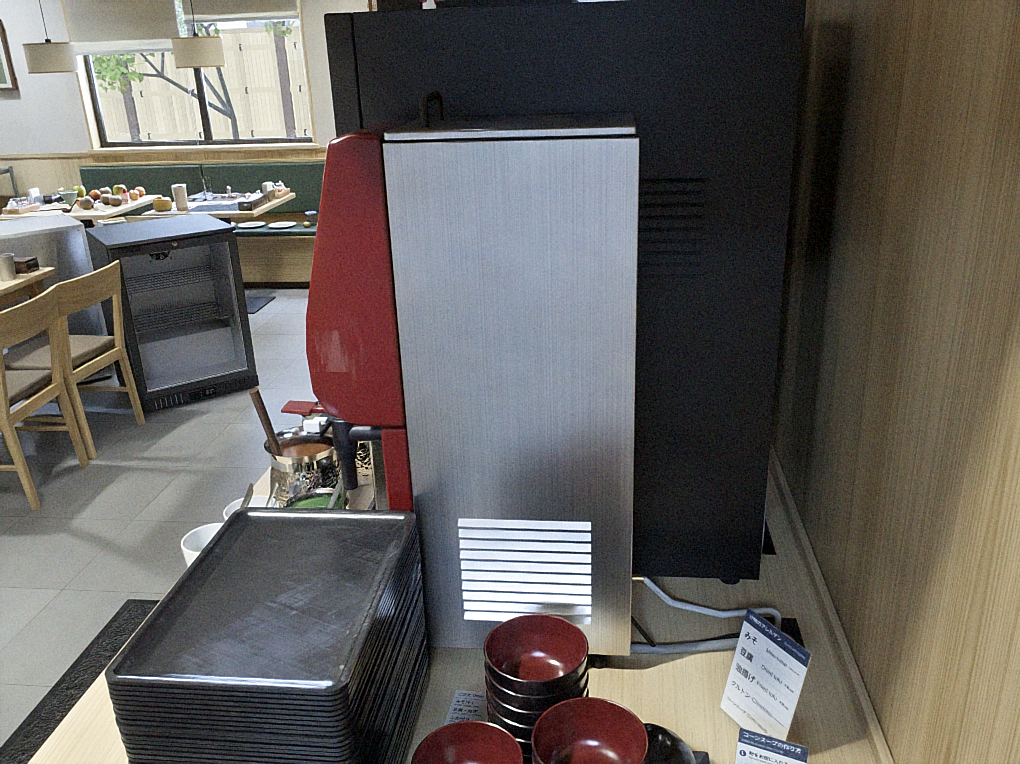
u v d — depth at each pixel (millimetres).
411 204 973
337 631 892
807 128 1481
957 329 824
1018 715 693
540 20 1077
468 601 1162
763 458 1258
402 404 1068
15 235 4298
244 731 825
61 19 6333
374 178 967
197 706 817
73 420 3677
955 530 824
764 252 1150
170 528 3232
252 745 827
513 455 1074
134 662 852
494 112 1124
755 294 1172
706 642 1208
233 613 927
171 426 4124
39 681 2460
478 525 1110
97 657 2543
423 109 977
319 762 827
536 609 1148
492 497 1099
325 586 968
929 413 895
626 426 1042
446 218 974
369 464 1689
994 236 745
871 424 1097
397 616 993
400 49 1109
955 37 835
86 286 3648
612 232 958
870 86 1114
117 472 3686
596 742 876
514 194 955
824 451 1340
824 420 1342
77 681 2448
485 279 995
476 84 1114
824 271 1351
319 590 961
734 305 1181
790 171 1108
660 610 1304
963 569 805
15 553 3106
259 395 1461
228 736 828
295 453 1631
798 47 1055
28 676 2482
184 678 827
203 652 868
